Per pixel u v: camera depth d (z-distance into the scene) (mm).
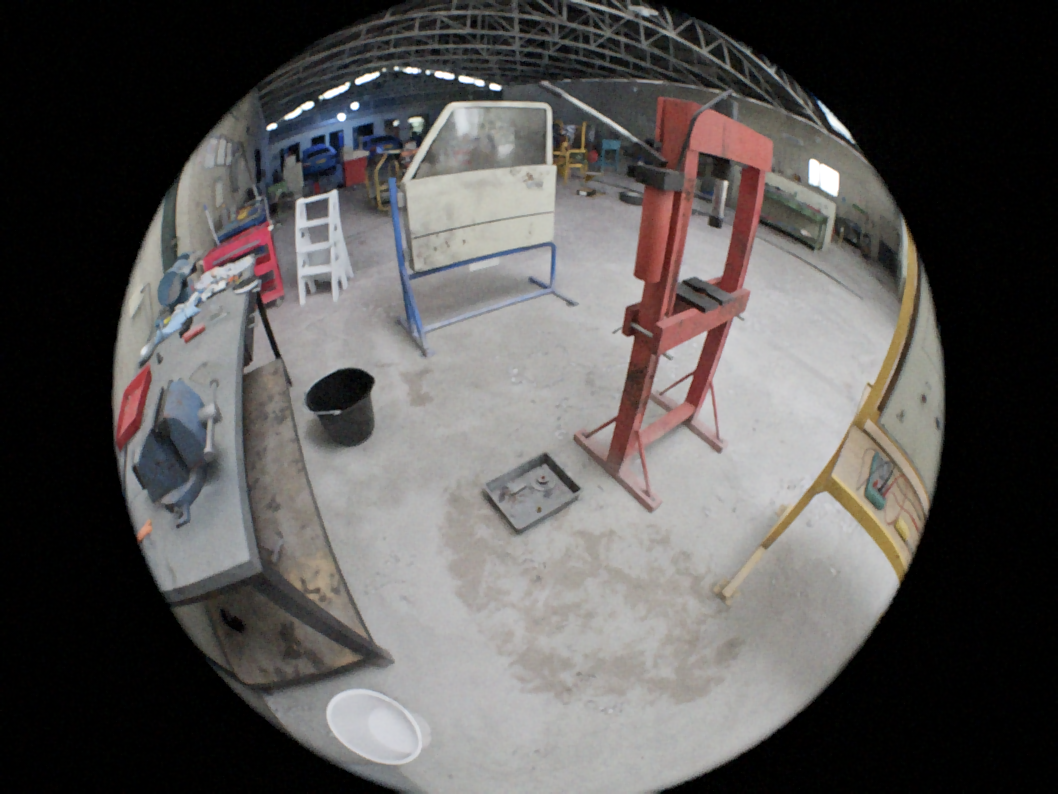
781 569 1177
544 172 2135
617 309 2689
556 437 1749
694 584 1188
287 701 701
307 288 3078
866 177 5462
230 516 433
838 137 5308
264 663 682
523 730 802
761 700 737
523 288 2912
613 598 1173
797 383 2099
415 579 1212
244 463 609
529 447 1701
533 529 1390
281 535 1078
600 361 2197
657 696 871
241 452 568
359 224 4738
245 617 795
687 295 1150
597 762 679
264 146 10195
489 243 2242
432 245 2029
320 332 2454
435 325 2416
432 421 1812
